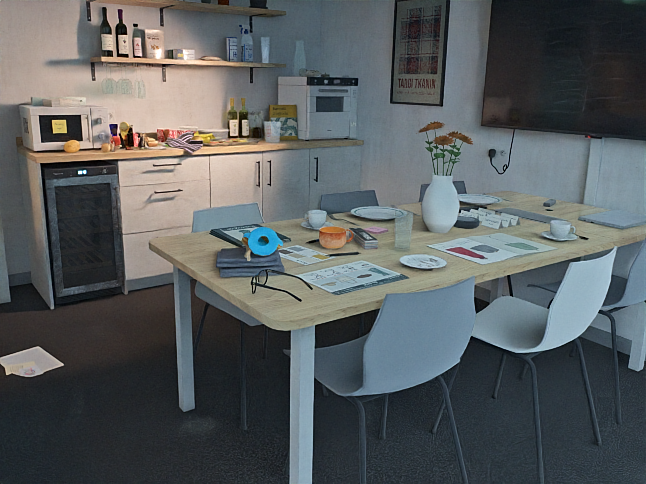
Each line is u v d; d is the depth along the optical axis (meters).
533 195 3.415
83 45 3.904
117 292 3.825
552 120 3.243
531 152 3.448
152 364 2.916
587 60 3.040
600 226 2.690
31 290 3.889
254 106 4.713
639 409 2.595
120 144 3.748
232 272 1.897
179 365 2.462
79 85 3.943
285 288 1.808
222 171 4.031
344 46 4.698
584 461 2.227
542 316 2.376
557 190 3.344
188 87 4.371
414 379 1.755
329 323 3.452
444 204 2.448
